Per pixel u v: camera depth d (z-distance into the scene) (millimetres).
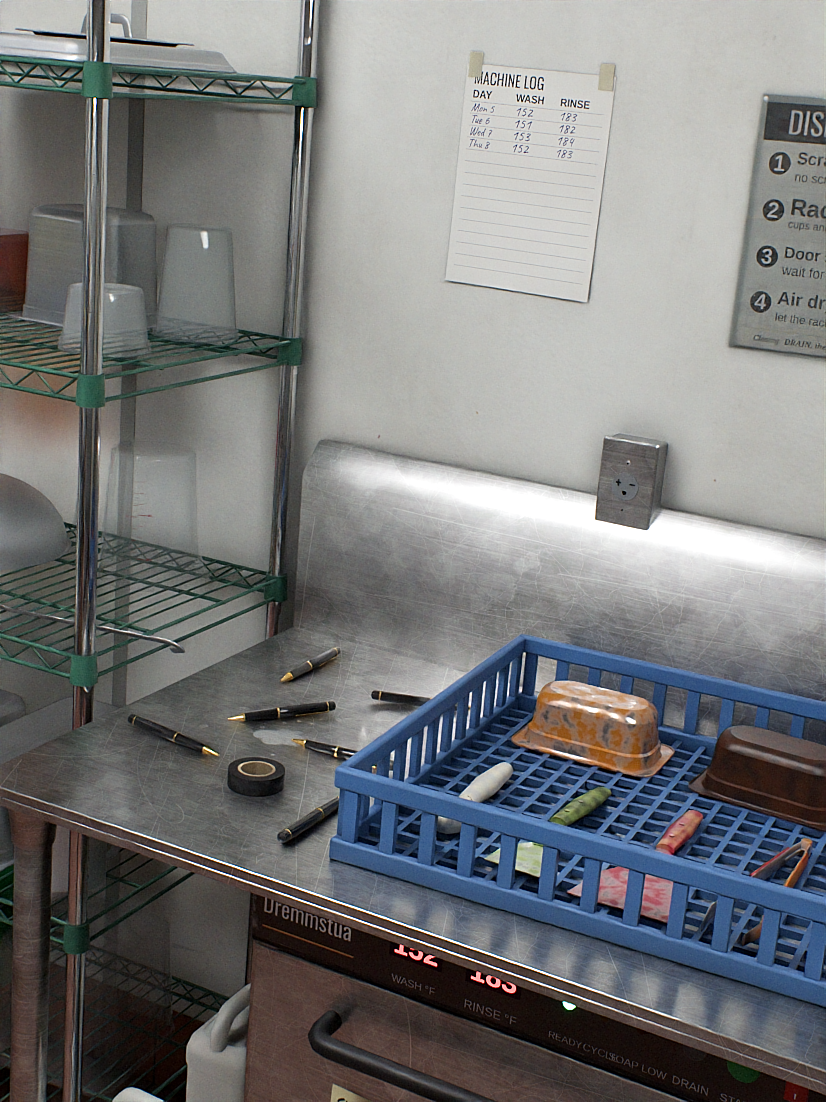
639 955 1501
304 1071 1702
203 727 1928
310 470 2233
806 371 1933
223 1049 2146
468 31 2044
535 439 2119
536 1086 1567
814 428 1943
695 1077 1477
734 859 1680
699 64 1917
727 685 1929
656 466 2006
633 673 1977
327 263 2210
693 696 1952
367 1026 1650
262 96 2203
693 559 1992
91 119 1778
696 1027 1397
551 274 2057
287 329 2217
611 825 1731
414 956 1597
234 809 1724
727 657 1998
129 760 1822
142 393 1947
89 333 1843
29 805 1718
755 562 1961
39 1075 1879
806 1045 1382
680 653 2026
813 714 1892
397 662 2192
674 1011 1415
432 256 2133
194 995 2609
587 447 2086
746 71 1893
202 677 2082
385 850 1602
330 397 2253
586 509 2070
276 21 2169
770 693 1909
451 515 2139
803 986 1443
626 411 2051
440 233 2121
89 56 1762
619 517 2041
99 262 1824
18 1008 1849
